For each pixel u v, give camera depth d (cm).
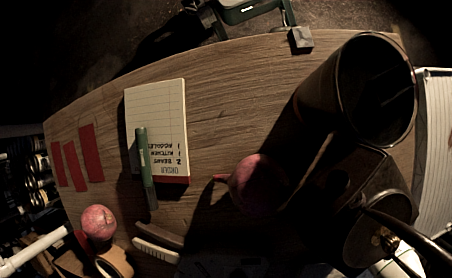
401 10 63.5
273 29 22.5
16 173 35.6
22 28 107.7
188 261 21.4
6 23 112.8
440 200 35.4
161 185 23.9
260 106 20.5
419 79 32.3
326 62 10.0
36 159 31.2
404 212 9.9
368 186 11.0
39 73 110.9
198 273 21.6
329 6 74.7
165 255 22.5
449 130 31.2
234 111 21.0
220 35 56.7
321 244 12.2
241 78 20.3
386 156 10.8
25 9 102.6
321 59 18.5
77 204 28.2
